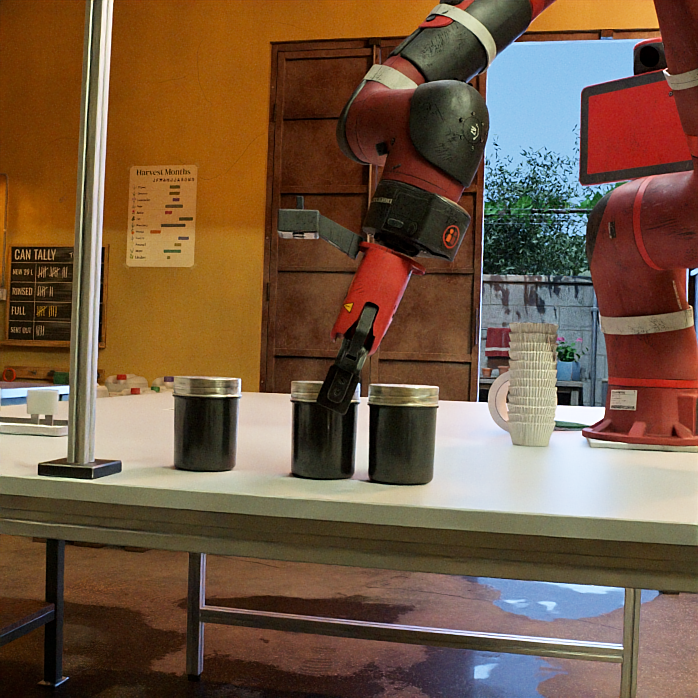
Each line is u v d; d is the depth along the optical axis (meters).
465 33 1.068
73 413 0.874
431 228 0.885
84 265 0.878
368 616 3.401
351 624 2.558
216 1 5.153
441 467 1.036
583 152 1.467
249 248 5.090
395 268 0.896
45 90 5.380
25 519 0.869
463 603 3.621
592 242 1.345
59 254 5.330
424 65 1.051
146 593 3.602
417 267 0.917
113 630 3.111
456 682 2.730
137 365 5.226
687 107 1.115
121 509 0.840
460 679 2.757
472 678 2.768
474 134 0.915
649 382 1.330
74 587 3.642
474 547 0.770
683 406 1.319
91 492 0.836
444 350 4.912
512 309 8.003
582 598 3.741
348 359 0.876
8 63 5.438
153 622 3.224
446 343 4.910
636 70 1.401
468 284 4.888
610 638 3.203
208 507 0.811
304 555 0.801
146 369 5.214
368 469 0.910
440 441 1.349
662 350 1.328
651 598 3.763
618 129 1.418
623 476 1.002
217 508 0.809
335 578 3.963
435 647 3.059
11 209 5.417
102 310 5.263
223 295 5.119
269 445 1.213
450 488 0.874
